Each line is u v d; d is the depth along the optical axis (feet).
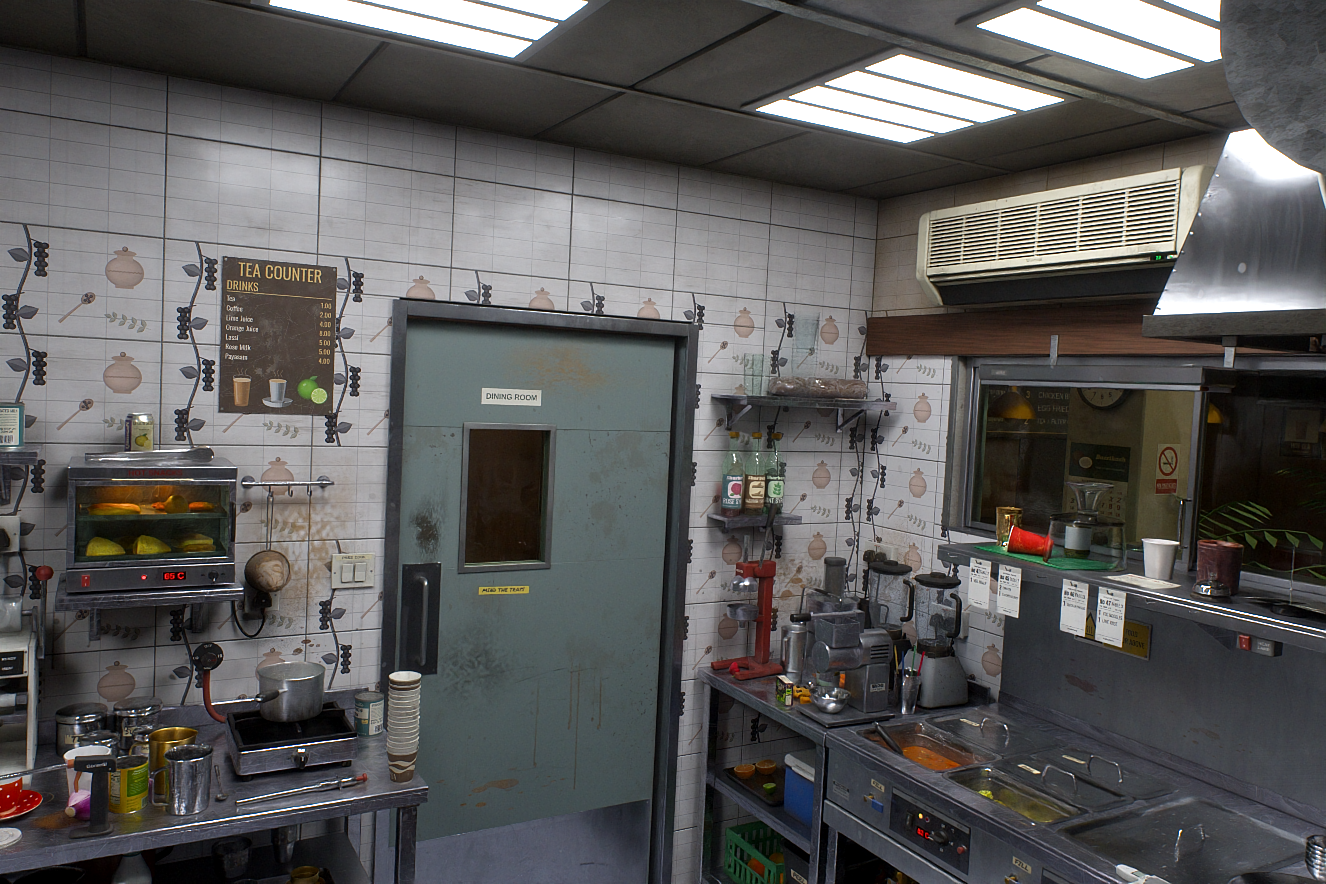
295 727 7.879
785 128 9.135
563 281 10.266
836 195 11.932
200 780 7.035
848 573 12.437
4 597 7.691
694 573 11.308
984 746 8.958
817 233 11.831
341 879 8.394
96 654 8.403
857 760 8.828
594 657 10.953
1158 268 8.336
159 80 8.336
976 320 10.760
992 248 9.695
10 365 7.960
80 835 6.594
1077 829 7.334
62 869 7.126
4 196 7.863
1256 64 4.699
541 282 10.147
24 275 7.965
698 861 11.363
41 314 8.040
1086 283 8.992
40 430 8.092
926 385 11.496
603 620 10.976
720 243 11.173
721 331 11.260
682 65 7.484
